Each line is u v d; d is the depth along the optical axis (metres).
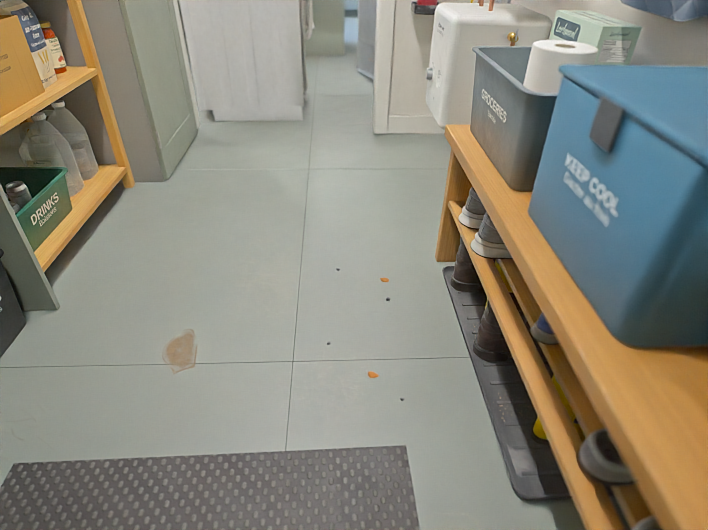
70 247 1.614
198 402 1.100
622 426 0.534
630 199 0.599
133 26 1.685
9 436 1.016
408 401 1.114
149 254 1.588
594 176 0.681
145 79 1.791
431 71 1.758
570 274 0.759
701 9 0.765
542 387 0.853
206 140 2.438
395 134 2.559
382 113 2.491
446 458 0.995
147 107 1.837
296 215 1.821
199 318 1.335
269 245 1.647
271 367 1.192
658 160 0.545
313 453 0.993
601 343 0.639
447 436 1.038
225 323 1.320
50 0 1.597
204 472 0.954
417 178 2.112
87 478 0.938
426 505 0.912
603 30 0.938
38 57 1.434
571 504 0.918
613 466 0.672
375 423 1.062
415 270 1.542
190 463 0.969
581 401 0.828
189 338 1.267
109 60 1.723
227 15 2.358
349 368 1.194
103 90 1.737
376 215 1.833
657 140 0.545
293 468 0.965
